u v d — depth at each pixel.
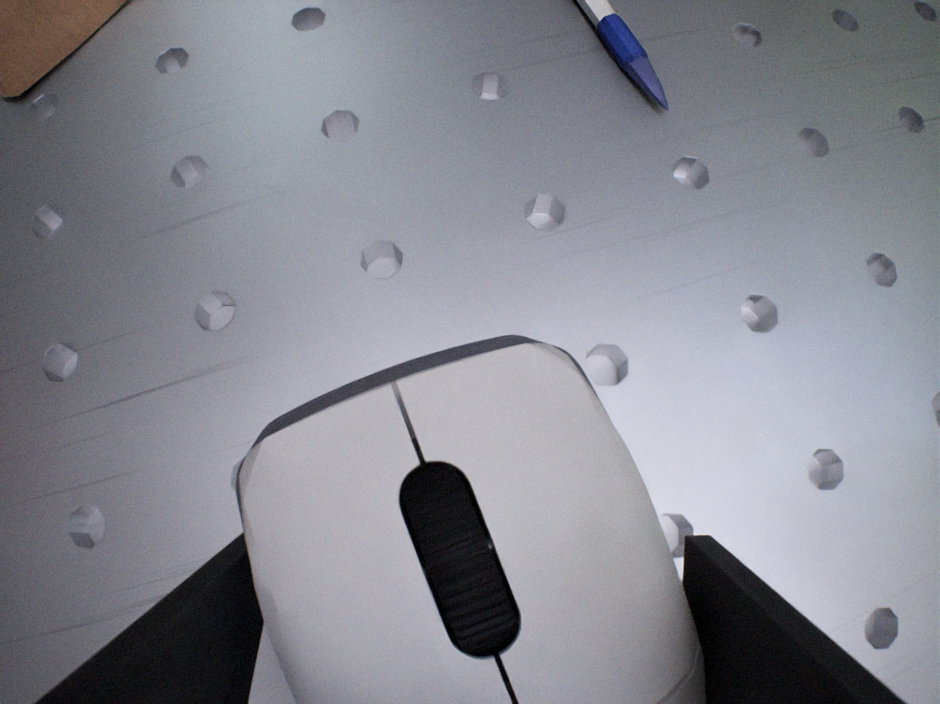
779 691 0.066
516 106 0.208
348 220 0.194
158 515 0.167
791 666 0.064
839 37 0.224
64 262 0.189
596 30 0.219
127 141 0.202
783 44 0.221
